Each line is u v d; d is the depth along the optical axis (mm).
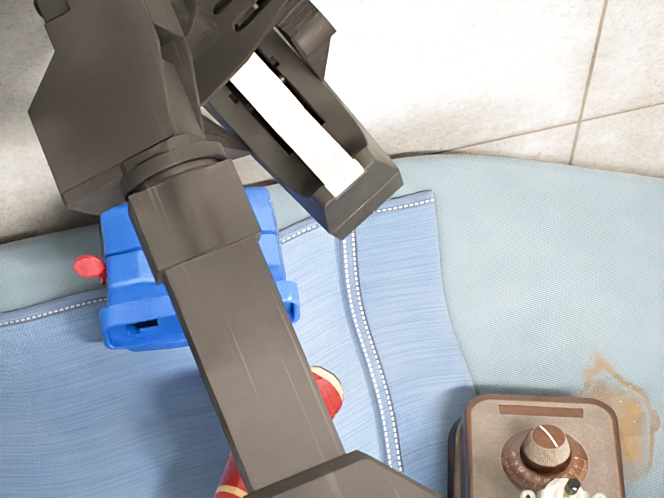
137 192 730
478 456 1078
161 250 725
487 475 1067
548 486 986
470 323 1180
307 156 924
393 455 1132
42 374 1160
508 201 1226
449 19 1154
